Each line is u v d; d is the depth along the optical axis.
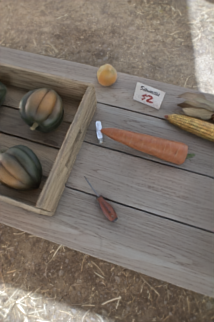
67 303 1.009
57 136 0.553
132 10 1.803
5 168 0.421
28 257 1.090
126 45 1.644
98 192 0.507
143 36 1.678
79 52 1.627
